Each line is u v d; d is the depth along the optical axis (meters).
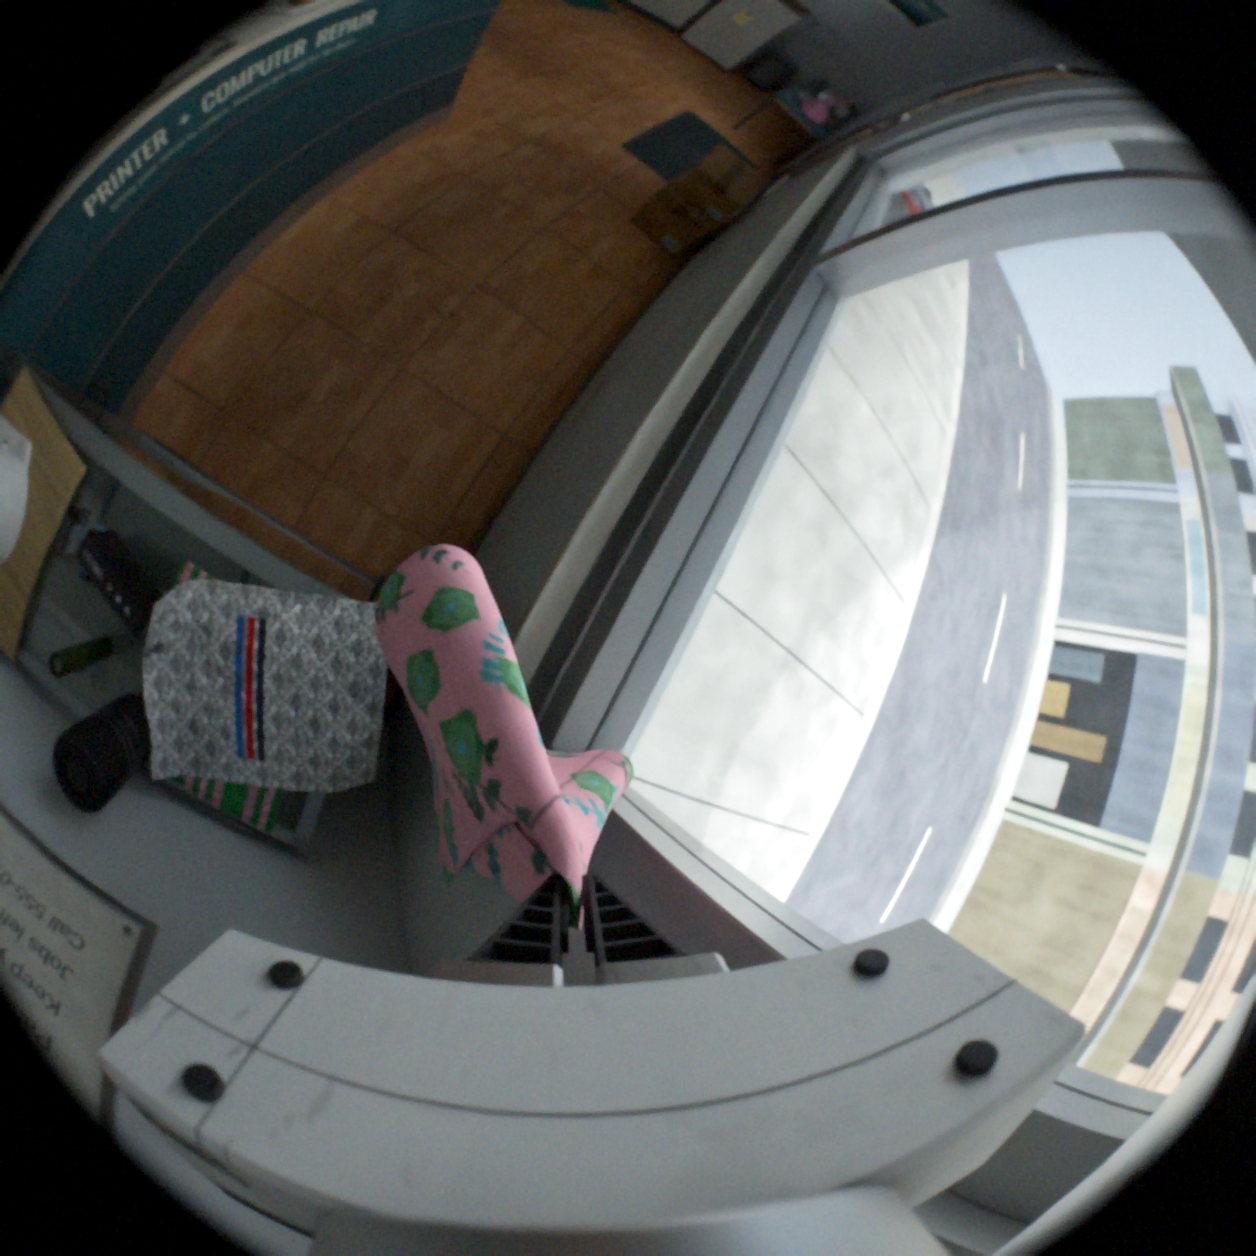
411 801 0.616
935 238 0.370
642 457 0.489
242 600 0.350
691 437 0.520
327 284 0.880
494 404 1.250
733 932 0.192
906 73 0.919
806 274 0.534
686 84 1.288
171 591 0.275
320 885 0.401
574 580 0.468
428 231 0.995
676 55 1.189
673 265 1.482
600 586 0.485
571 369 1.356
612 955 0.083
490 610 0.208
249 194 0.448
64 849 0.115
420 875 0.457
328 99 0.340
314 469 1.004
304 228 0.763
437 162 0.912
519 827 0.149
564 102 1.042
